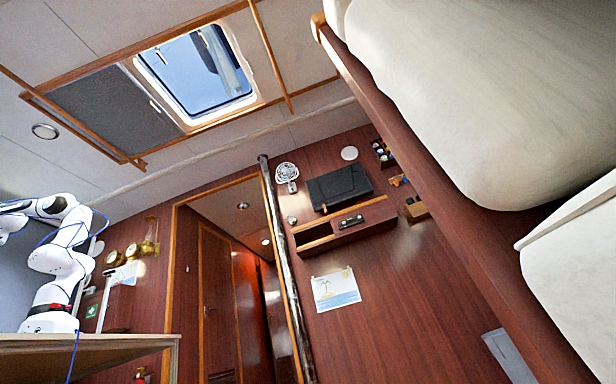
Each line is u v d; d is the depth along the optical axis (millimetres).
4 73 1226
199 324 2101
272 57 1516
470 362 1288
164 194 2364
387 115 287
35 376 1237
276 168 2312
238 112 1881
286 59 1615
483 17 197
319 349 1479
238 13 1342
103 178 2002
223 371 2223
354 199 1946
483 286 191
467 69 178
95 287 2094
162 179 2210
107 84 1459
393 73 240
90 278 2040
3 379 1118
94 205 2160
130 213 2413
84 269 1165
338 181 1962
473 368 1273
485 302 1404
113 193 2130
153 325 1806
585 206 104
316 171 2180
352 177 1950
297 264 1783
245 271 3415
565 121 141
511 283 176
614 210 92
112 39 1321
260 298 3589
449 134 183
